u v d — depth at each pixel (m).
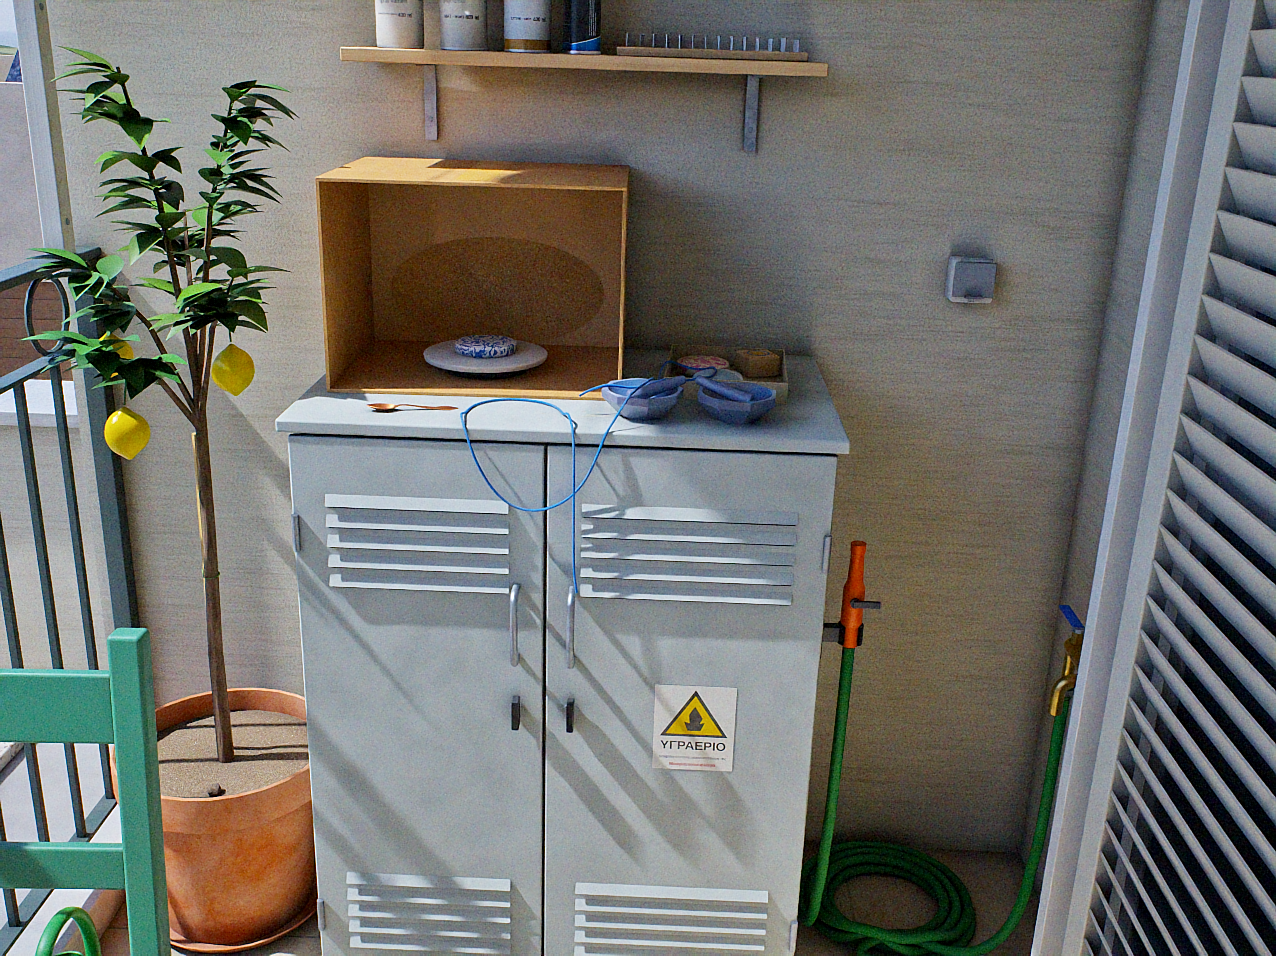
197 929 1.961
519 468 1.574
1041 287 1.930
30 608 2.641
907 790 2.238
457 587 1.627
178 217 1.671
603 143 1.878
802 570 1.608
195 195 1.923
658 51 1.687
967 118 1.850
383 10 1.713
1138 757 1.386
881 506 2.059
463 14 1.708
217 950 1.939
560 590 1.628
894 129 1.859
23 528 2.579
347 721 1.704
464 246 1.915
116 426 1.622
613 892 1.779
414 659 1.669
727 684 1.667
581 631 1.647
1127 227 1.859
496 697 1.684
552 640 1.653
